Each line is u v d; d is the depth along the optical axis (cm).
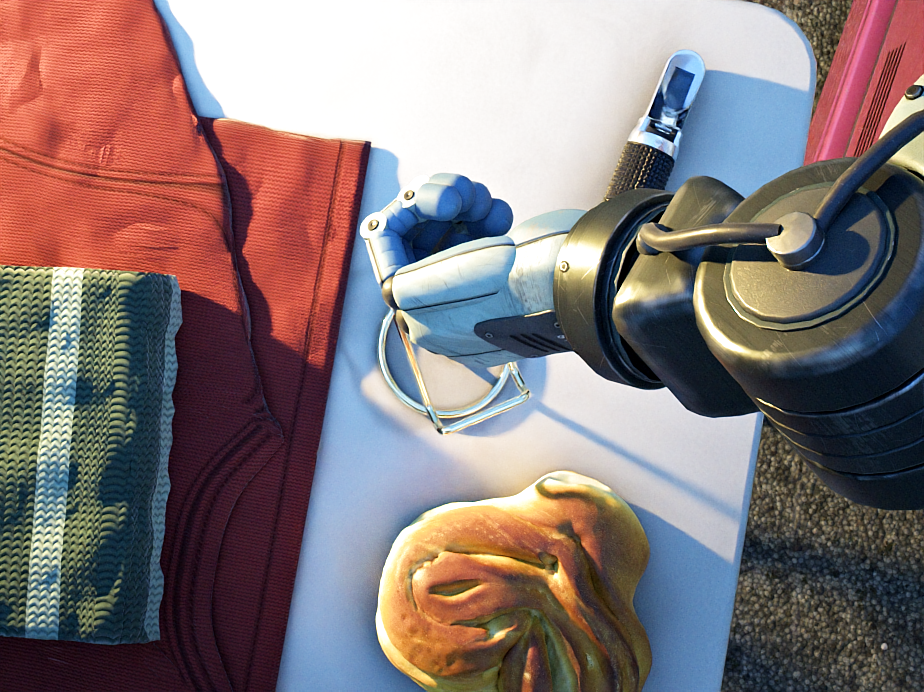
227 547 106.3
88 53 111.8
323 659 105.7
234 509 106.7
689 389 60.3
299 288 108.8
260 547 106.4
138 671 105.0
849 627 175.0
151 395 104.4
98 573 102.1
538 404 107.7
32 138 110.5
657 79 110.7
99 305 104.7
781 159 109.6
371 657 105.6
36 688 105.1
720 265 56.1
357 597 106.2
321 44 111.9
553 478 105.5
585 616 101.2
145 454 103.9
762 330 53.4
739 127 110.1
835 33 184.9
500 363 69.2
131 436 103.4
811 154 170.9
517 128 110.6
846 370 51.5
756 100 110.3
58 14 112.2
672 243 57.0
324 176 110.1
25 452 103.4
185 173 110.1
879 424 52.9
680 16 111.4
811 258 53.3
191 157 110.3
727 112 110.2
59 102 111.1
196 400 107.5
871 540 176.3
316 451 106.9
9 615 102.3
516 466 107.1
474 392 108.0
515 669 101.0
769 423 178.5
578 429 107.4
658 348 59.1
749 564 176.3
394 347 108.6
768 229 54.1
